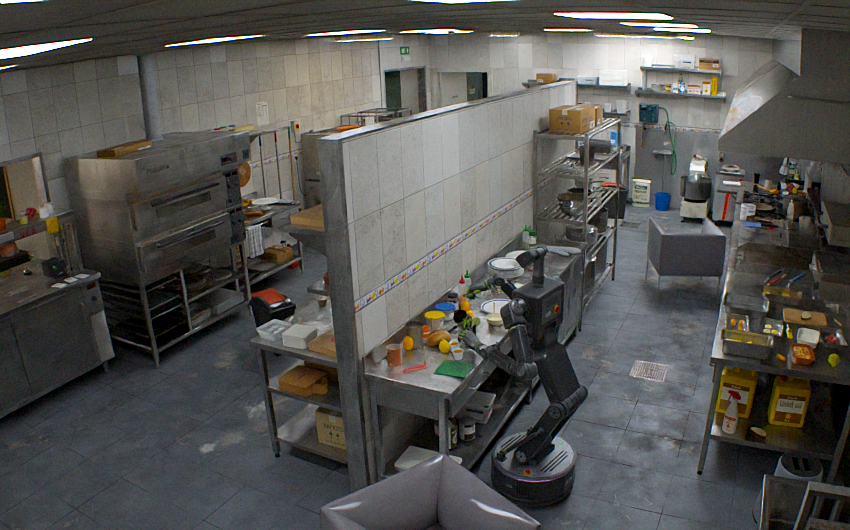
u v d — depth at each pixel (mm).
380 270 3630
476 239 4776
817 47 3368
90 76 5514
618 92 9818
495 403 4481
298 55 8135
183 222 5638
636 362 5357
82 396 5133
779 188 7476
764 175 9084
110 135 5839
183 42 4427
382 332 3738
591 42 9755
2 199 6238
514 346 3292
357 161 3287
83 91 5477
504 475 3697
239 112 7370
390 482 2911
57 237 5427
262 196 7950
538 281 3435
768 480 2471
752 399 3833
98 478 4068
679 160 9690
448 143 4170
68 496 3867
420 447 4063
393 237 3709
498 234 5156
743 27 4176
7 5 925
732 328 3885
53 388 4934
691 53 9049
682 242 6225
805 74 3459
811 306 4117
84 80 5464
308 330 3951
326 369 4184
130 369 5593
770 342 3518
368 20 3548
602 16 3518
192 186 5618
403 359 3711
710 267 6260
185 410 4921
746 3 1839
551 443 3850
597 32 9191
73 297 5041
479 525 2734
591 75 9939
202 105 6843
